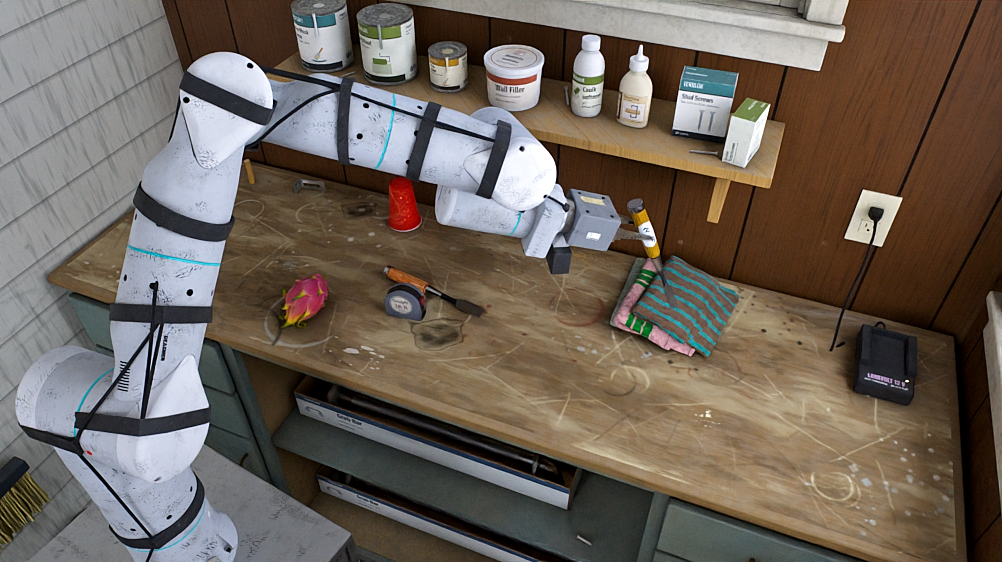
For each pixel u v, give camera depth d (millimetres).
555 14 1348
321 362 1396
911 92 1201
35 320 1617
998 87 1144
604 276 1578
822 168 1346
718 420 1290
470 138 966
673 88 1362
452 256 1630
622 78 1268
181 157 804
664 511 1268
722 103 1215
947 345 1421
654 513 1284
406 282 1535
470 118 985
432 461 1700
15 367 1598
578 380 1361
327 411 1745
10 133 1450
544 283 1562
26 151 1493
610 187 1558
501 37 1434
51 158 1552
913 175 1287
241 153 848
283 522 1165
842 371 1373
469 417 1298
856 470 1210
